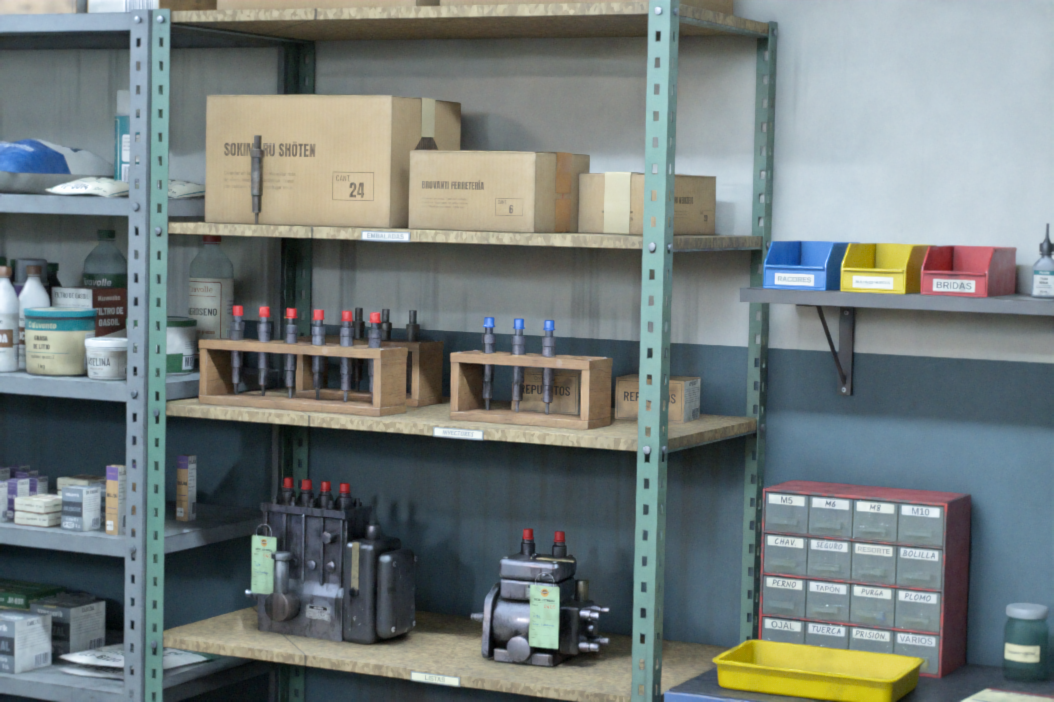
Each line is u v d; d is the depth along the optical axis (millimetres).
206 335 4236
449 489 4160
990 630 3719
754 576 3861
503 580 3746
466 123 4106
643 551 3482
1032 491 3677
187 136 4380
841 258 3657
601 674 3671
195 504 4179
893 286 3545
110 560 4514
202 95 4360
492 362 3679
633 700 3503
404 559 3875
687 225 3728
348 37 4119
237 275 4345
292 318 3868
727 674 3482
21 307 4163
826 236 3811
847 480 3816
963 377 3718
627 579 4008
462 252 4123
